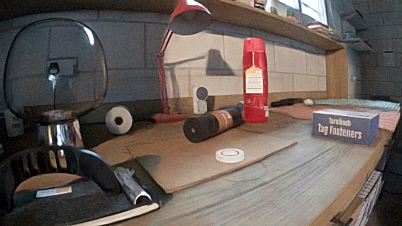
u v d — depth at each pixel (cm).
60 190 17.7
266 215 16.3
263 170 26.7
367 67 240.0
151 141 44.7
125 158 33.0
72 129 33.9
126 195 18.5
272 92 130.1
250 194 20.5
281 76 134.4
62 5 57.0
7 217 9.2
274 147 35.4
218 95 104.3
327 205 16.1
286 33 122.6
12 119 43.4
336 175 22.0
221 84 107.5
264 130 52.1
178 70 93.8
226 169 26.9
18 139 41.2
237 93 113.9
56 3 53.7
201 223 15.8
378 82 225.8
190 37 95.5
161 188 22.3
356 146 31.7
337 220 24.5
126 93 81.7
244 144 38.6
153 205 18.1
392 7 173.4
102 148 38.6
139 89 84.6
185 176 25.0
